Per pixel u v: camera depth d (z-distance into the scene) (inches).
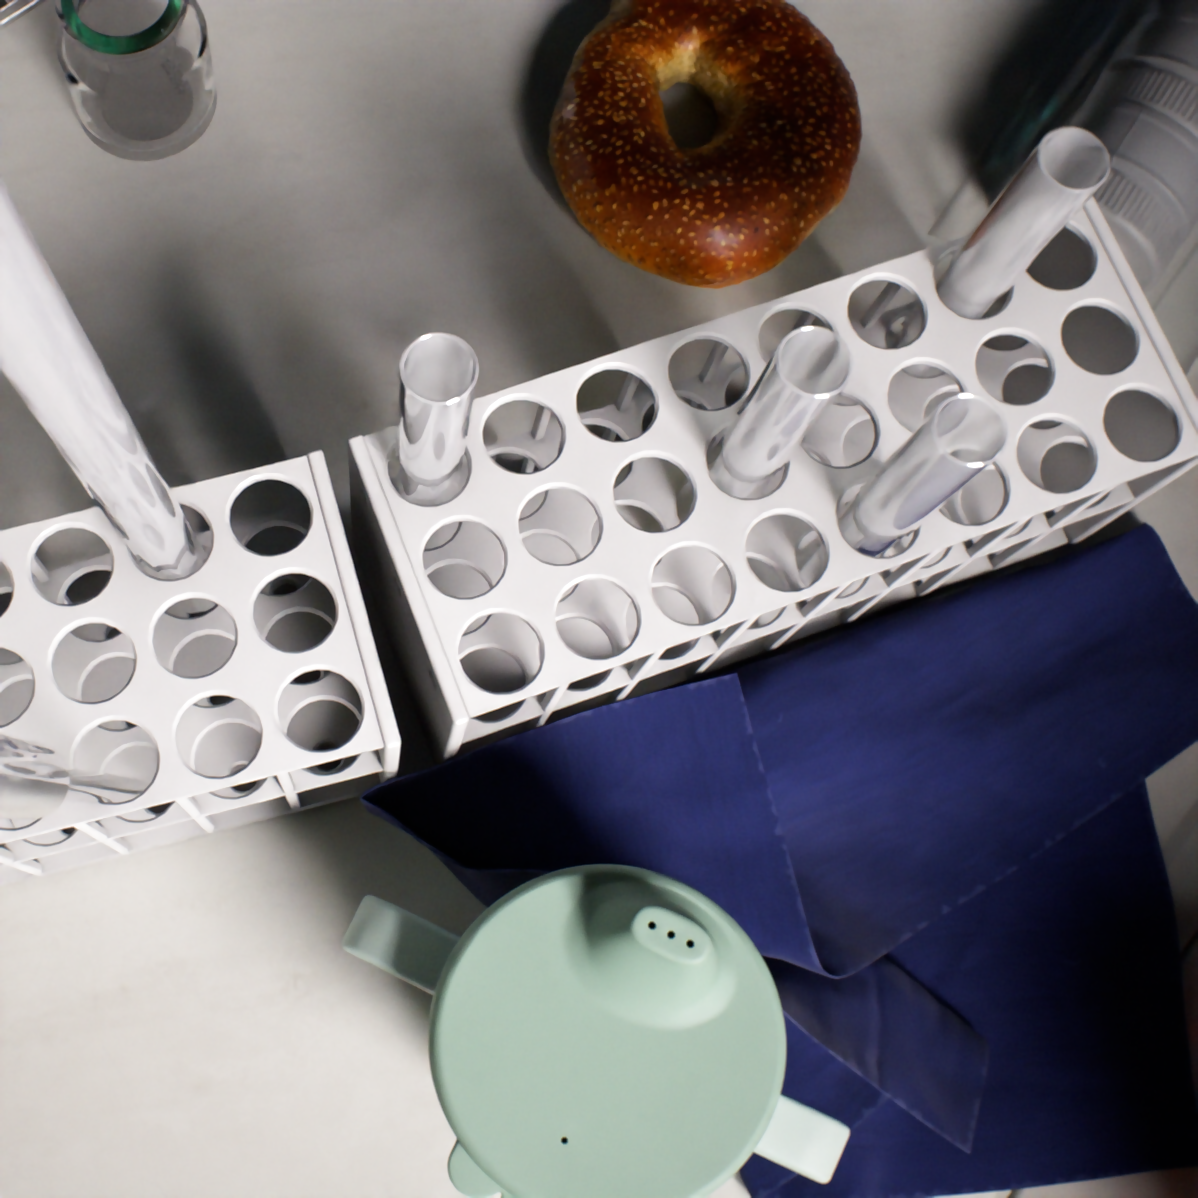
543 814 18.93
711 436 16.98
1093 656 19.97
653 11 21.66
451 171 21.98
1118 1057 18.86
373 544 17.96
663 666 18.08
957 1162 18.54
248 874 19.54
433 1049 15.98
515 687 19.88
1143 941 19.19
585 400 21.14
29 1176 18.60
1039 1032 18.94
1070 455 19.71
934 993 19.15
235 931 19.36
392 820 18.43
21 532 16.65
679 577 18.35
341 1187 18.60
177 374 21.20
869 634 19.70
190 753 17.80
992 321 17.32
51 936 19.33
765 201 20.61
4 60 22.40
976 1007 19.11
